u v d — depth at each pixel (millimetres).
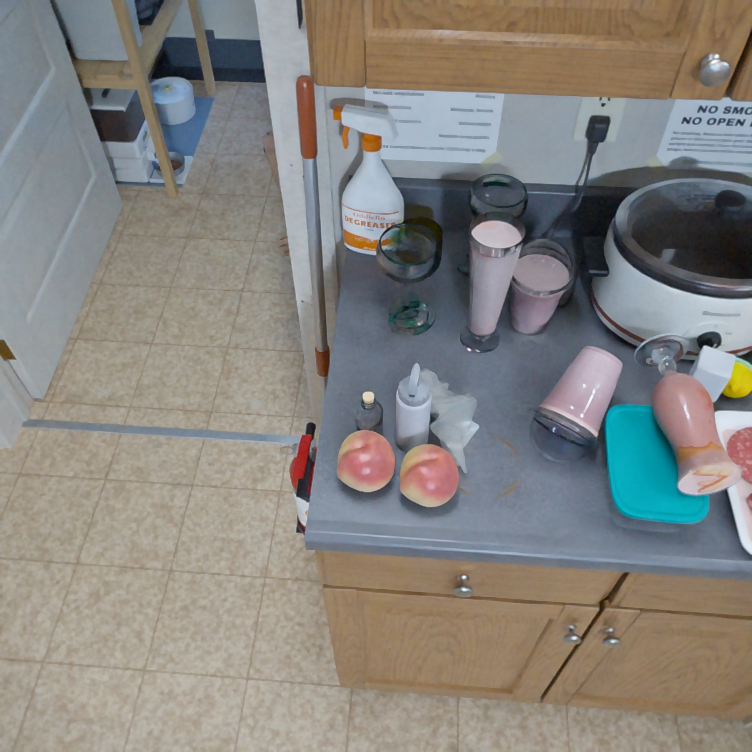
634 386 1120
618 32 729
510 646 1309
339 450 1002
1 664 1763
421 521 987
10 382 2104
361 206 1214
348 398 1111
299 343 2361
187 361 2320
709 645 1224
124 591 1870
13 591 1872
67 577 1894
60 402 2228
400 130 1196
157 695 1718
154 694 1719
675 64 742
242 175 2881
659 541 967
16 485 2057
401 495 1011
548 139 1189
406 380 966
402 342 1176
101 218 2574
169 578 1890
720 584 1020
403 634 1302
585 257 1127
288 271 2559
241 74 3308
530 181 1258
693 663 1305
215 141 3016
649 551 958
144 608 1843
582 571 1022
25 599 1859
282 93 1146
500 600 1141
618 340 1175
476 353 1161
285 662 1761
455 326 1196
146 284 2526
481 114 1162
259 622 1819
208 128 3071
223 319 2426
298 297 1518
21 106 2030
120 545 1946
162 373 2292
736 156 1186
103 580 1888
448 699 1707
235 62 3308
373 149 1134
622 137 1176
